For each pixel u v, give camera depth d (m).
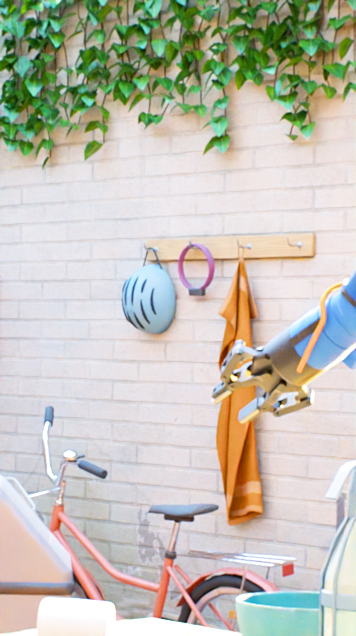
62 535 6.208
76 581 6.305
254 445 6.032
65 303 6.778
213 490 6.218
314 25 5.884
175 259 6.344
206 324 6.255
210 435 6.232
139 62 6.492
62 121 6.707
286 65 5.900
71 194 6.764
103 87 6.574
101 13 6.555
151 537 6.430
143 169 6.491
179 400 6.342
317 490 5.886
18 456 6.955
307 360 2.447
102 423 6.622
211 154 6.252
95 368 6.654
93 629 2.073
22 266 6.958
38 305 6.887
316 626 2.251
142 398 6.474
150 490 6.437
